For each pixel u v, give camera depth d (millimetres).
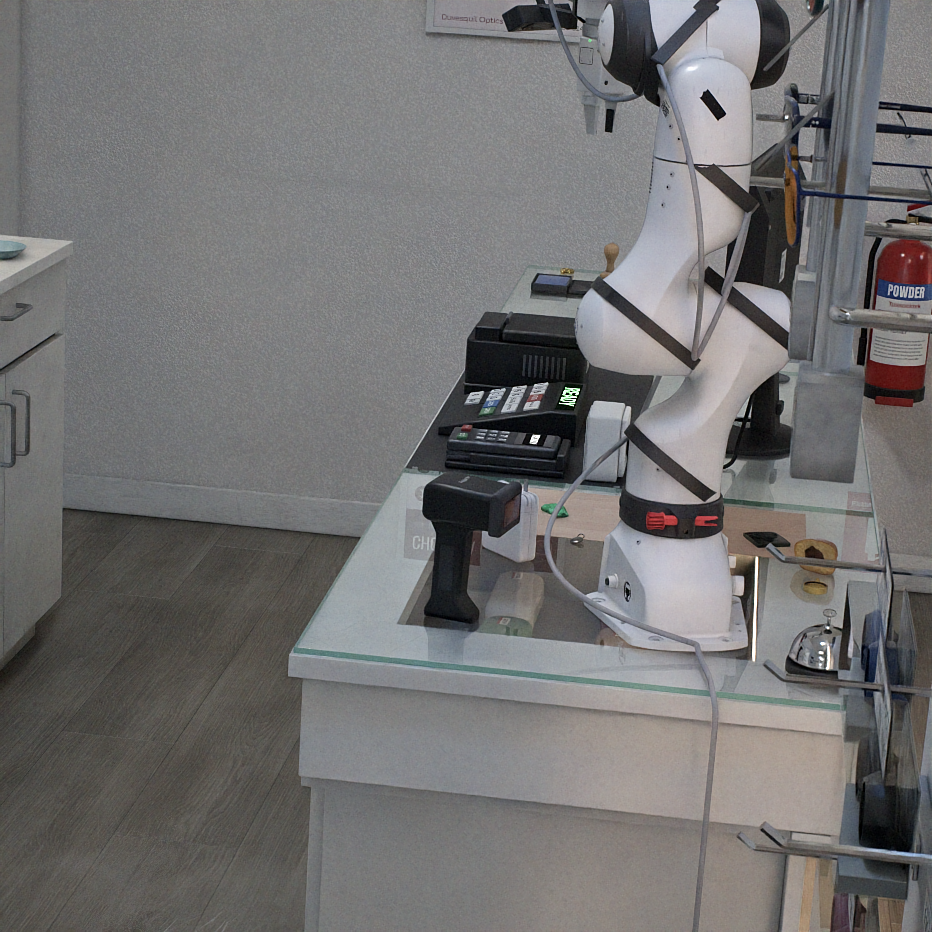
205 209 5806
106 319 5918
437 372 5835
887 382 5517
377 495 5943
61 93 5778
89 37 5731
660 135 2513
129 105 5763
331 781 2536
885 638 1600
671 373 2573
